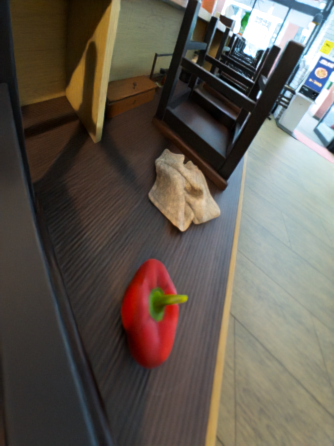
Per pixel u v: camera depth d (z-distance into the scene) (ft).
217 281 0.829
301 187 5.626
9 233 0.191
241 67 2.972
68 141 1.235
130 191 1.107
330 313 2.604
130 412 0.447
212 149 1.447
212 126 2.088
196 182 1.181
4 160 0.259
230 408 1.558
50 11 1.224
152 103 2.236
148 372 0.521
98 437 0.360
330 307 2.685
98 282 0.673
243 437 1.435
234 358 1.876
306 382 1.863
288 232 3.816
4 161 0.257
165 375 0.527
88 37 1.150
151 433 0.429
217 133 1.988
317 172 7.045
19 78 1.218
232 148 1.306
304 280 2.959
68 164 1.084
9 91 0.427
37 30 1.198
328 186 6.351
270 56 1.726
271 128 9.574
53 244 0.717
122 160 1.300
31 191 0.630
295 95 9.204
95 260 0.733
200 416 0.478
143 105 2.111
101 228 0.855
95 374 0.481
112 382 0.480
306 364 2.001
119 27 1.946
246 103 1.204
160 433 0.434
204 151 1.505
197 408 0.489
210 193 1.332
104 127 1.526
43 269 0.179
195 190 1.191
